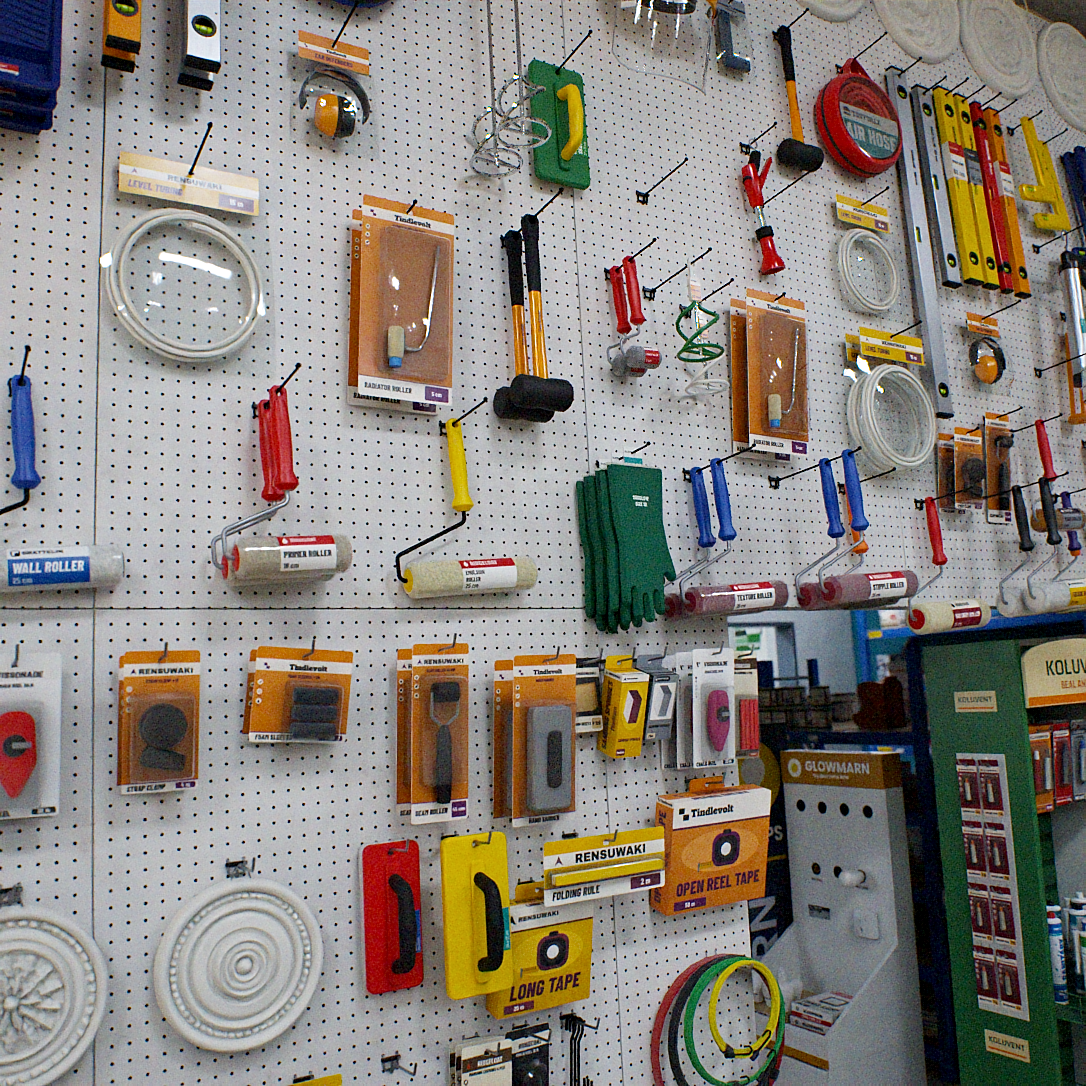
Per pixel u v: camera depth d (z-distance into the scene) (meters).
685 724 2.012
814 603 2.074
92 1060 1.452
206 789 1.592
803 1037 3.028
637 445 2.136
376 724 1.753
